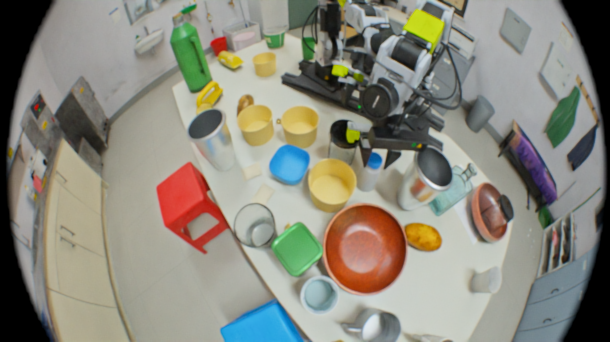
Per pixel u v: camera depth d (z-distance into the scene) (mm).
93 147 1388
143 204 1263
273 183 519
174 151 1546
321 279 331
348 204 486
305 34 2796
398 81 287
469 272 362
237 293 988
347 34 1779
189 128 419
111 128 1857
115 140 1707
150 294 898
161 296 908
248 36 2072
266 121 626
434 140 549
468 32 1202
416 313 334
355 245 423
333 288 323
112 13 899
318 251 320
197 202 803
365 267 396
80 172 853
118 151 1597
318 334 329
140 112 1945
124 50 1452
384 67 271
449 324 299
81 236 632
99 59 1160
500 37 915
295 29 2952
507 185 1306
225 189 510
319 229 455
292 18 2735
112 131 1819
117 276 901
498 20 804
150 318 799
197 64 656
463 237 418
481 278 305
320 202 435
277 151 519
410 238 400
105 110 1692
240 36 2103
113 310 601
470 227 430
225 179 526
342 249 420
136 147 1606
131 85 1887
